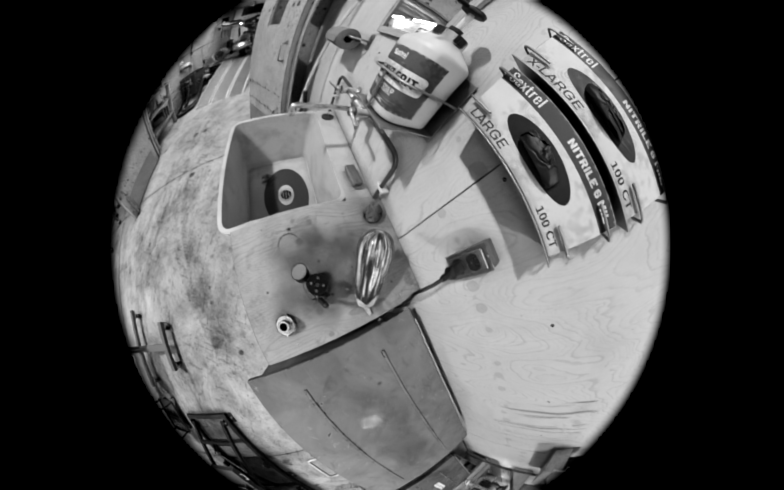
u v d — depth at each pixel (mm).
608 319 76
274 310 309
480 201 288
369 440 256
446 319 459
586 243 128
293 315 329
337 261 427
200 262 694
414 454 266
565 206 115
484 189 273
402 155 421
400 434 298
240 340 725
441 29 93
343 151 610
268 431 460
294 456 406
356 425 270
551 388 162
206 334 558
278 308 316
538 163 120
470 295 366
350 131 609
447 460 275
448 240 384
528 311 241
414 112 241
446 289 430
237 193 478
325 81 696
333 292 396
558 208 125
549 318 199
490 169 249
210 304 667
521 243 238
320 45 627
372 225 514
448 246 389
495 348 322
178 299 459
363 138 547
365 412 299
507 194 237
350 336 435
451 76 167
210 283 714
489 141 170
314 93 917
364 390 328
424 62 141
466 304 383
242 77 1059
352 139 614
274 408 199
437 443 314
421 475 220
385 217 547
